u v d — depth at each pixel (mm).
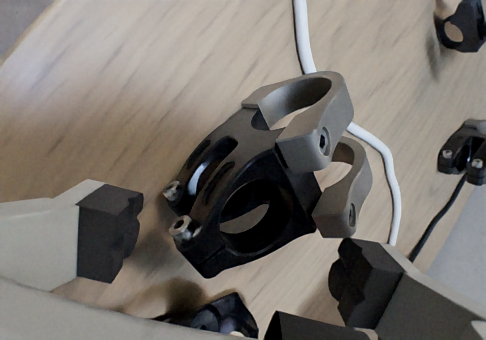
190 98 119
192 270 142
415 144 222
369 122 184
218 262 91
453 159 238
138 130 111
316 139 76
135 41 102
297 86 117
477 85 267
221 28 118
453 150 242
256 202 130
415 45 191
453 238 330
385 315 60
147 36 104
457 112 253
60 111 95
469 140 244
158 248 129
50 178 99
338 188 101
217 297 155
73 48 92
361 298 61
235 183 85
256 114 117
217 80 123
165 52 109
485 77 276
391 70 183
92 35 94
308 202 99
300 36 133
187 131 122
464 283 290
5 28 420
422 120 219
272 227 106
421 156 233
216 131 121
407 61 190
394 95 191
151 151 116
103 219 53
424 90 211
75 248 53
